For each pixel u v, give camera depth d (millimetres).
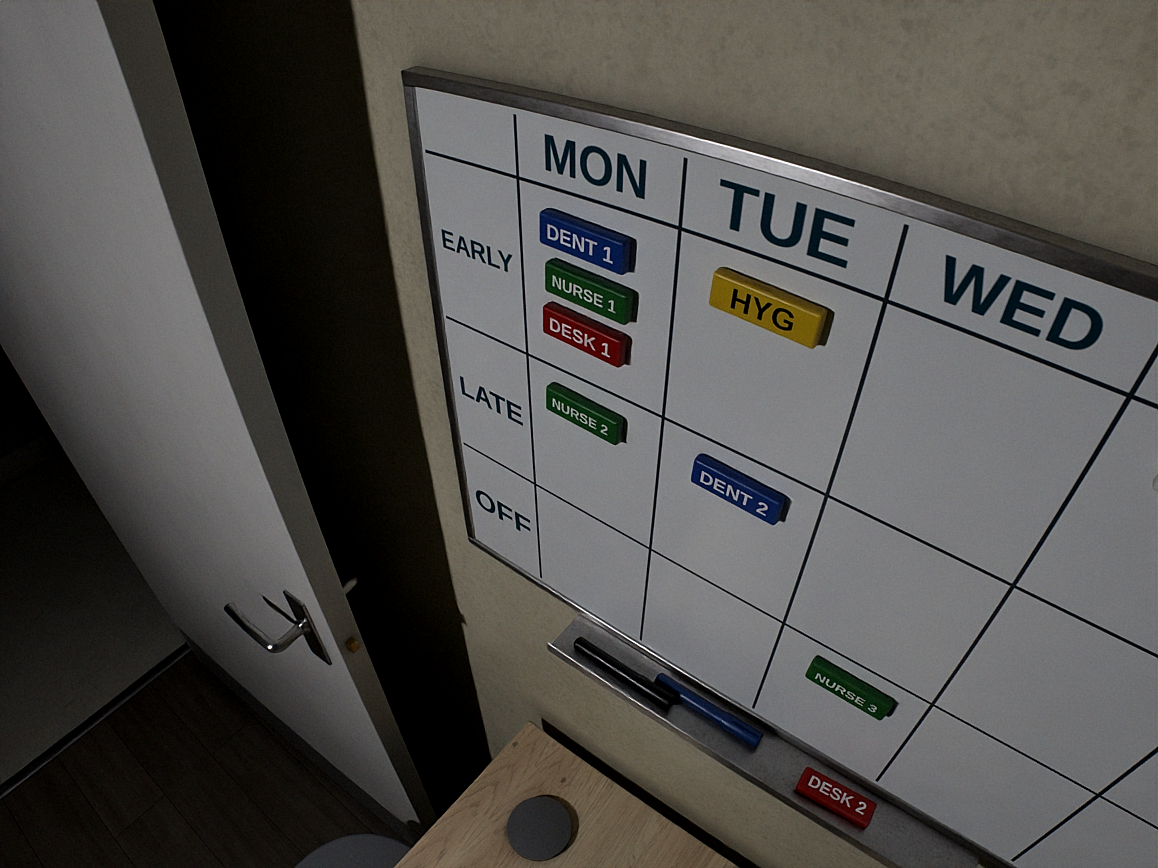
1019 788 571
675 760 976
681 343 547
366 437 1016
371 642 1603
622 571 768
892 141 383
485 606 1078
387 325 818
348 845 1270
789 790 707
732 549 639
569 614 925
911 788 665
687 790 1008
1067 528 424
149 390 828
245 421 691
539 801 1058
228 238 960
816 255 438
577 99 494
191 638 1856
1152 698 445
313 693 1251
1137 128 306
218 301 614
